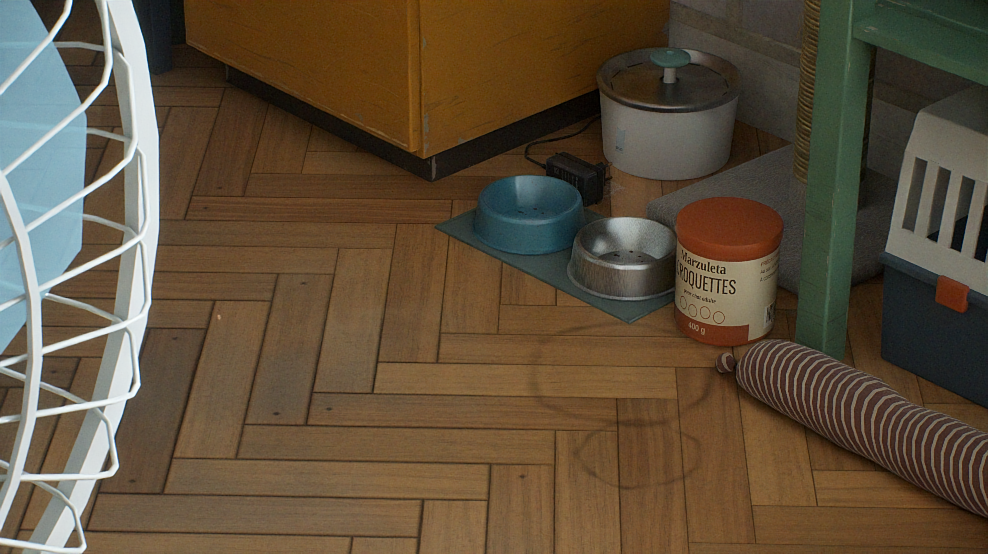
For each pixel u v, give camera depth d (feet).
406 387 7.982
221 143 9.671
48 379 8.025
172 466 7.552
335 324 8.359
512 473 7.519
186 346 8.221
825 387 7.623
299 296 8.538
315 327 8.340
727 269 8.065
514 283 8.626
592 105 9.877
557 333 8.305
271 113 9.930
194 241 8.912
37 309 1.897
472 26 9.086
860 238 8.774
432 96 9.072
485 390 7.965
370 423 7.781
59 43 2.125
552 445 7.664
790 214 8.946
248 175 9.410
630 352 8.189
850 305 8.484
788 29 9.550
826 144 7.685
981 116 7.693
